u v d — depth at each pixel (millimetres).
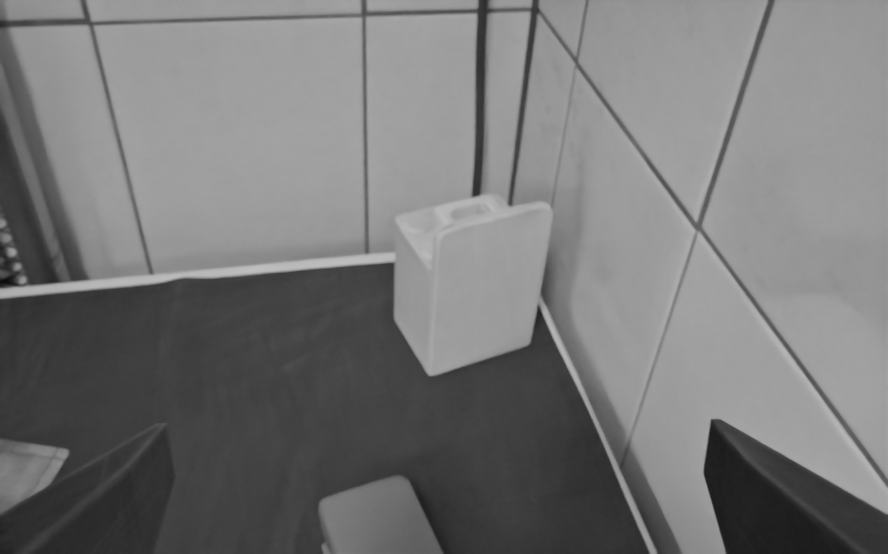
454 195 766
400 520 450
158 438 118
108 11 585
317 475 502
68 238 700
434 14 645
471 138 729
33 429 514
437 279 508
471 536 477
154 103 639
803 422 365
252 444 516
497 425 541
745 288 403
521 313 570
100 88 620
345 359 578
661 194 478
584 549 475
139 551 111
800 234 354
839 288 332
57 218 685
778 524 102
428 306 534
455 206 562
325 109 677
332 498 456
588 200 591
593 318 605
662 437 509
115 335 580
